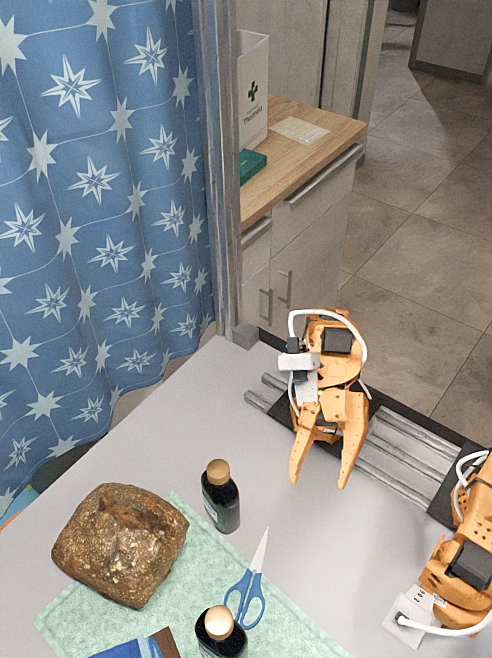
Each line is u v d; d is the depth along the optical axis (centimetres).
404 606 54.5
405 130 345.6
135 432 95.4
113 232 77.5
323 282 193.3
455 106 366.5
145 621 74.6
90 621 74.7
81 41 60.5
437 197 294.6
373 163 319.3
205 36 71.1
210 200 88.0
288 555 80.7
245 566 79.3
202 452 92.5
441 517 81.6
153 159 77.7
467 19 370.6
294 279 172.0
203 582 77.8
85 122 66.1
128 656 70.2
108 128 68.2
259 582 77.1
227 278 97.5
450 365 215.2
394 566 79.5
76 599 76.6
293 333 58.3
